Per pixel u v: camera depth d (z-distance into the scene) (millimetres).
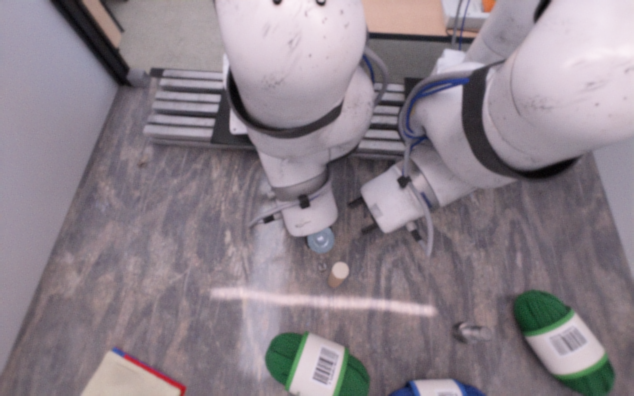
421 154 381
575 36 148
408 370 447
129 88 644
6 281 439
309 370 385
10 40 420
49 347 455
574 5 151
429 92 282
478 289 492
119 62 607
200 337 462
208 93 620
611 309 482
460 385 396
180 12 2036
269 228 528
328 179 385
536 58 161
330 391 379
